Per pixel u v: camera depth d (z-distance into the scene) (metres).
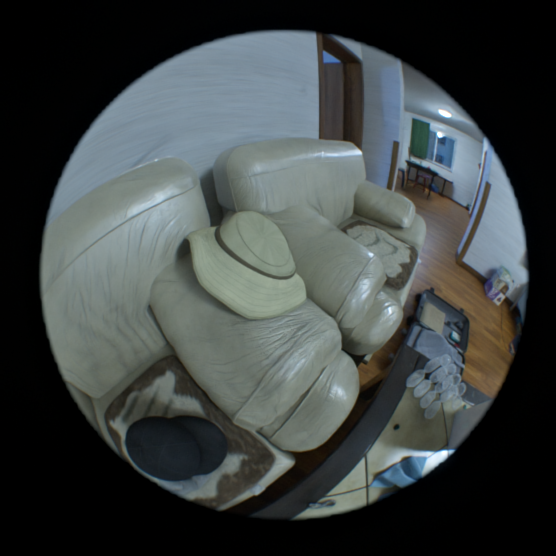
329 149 0.740
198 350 0.305
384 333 0.446
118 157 0.345
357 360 0.515
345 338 0.492
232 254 0.319
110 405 0.262
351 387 0.311
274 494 0.334
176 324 0.325
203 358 0.299
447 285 1.191
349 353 0.530
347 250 0.477
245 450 0.268
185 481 0.152
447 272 1.316
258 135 0.754
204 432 0.260
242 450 0.266
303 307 0.369
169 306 0.338
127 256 0.304
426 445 0.203
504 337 0.633
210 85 0.409
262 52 0.382
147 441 0.155
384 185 1.680
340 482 0.193
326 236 0.523
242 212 0.404
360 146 1.531
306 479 0.213
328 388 0.292
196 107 0.451
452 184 3.483
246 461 0.245
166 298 0.345
